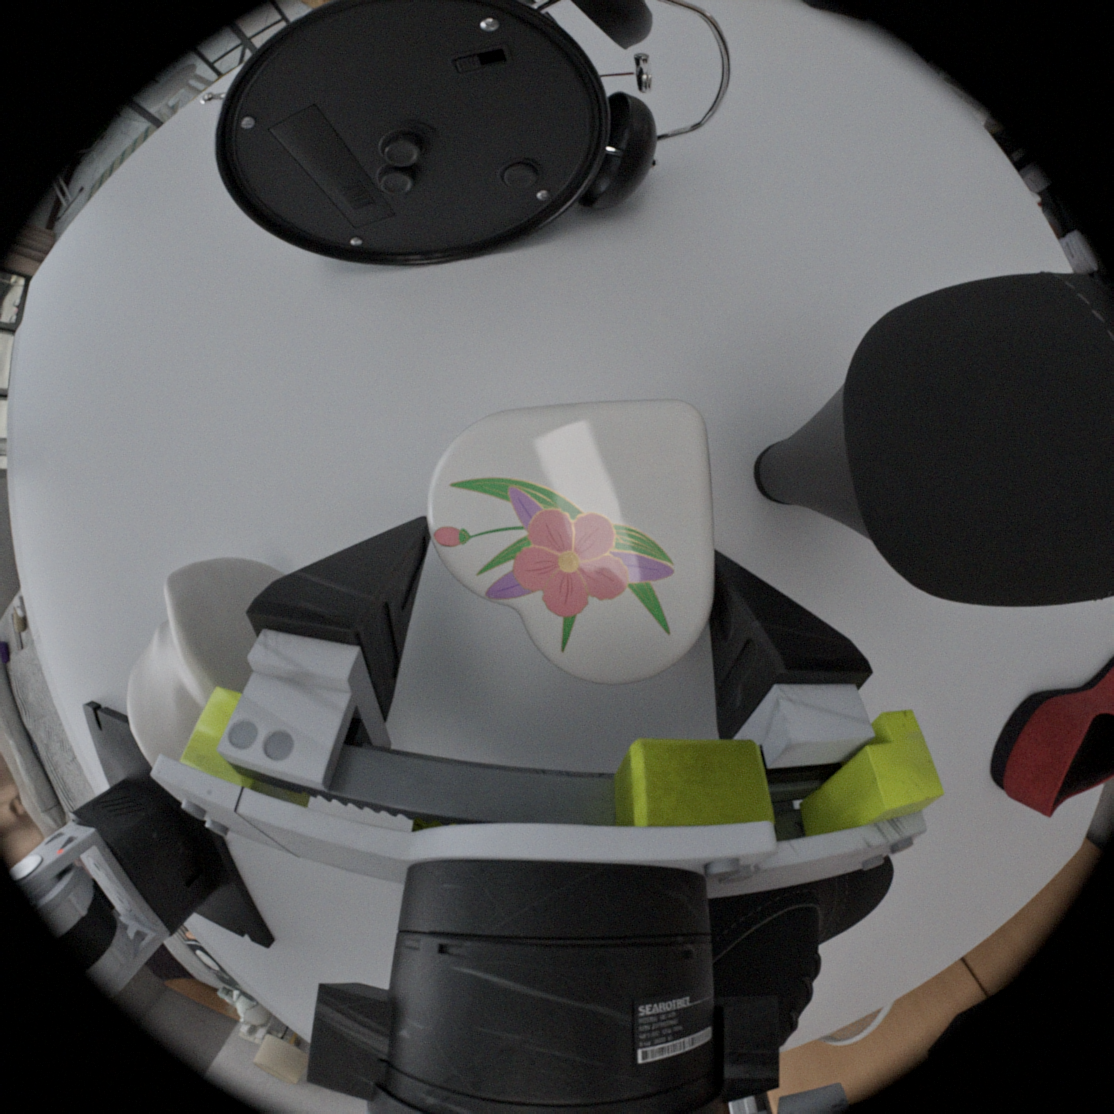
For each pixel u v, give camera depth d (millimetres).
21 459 182
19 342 177
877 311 141
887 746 72
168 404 166
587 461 113
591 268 149
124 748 184
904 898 170
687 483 113
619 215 145
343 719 74
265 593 84
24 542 189
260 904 200
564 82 73
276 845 72
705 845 53
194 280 158
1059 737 112
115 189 153
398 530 122
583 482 114
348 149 88
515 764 172
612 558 115
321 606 83
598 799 72
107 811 151
